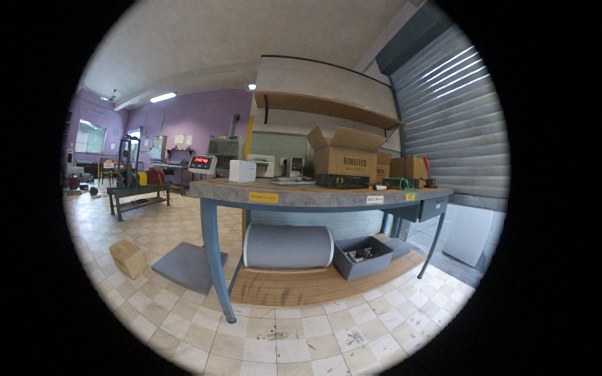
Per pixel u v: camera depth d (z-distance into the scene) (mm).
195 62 1983
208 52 1787
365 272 537
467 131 291
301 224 1078
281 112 1083
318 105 945
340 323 339
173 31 877
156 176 1606
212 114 3368
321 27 1296
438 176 650
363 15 800
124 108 2547
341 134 575
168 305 255
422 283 365
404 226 1094
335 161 635
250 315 414
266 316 424
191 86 2921
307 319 407
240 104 3432
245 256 579
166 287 379
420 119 834
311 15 1072
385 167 850
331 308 473
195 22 913
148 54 1053
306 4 862
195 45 1473
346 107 902
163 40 952
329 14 986
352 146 636
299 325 365
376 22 827
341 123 1120
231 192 322
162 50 1192
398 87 1059
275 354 164
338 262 676
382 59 1044
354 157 648
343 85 1135
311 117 1101
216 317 335
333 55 1936
